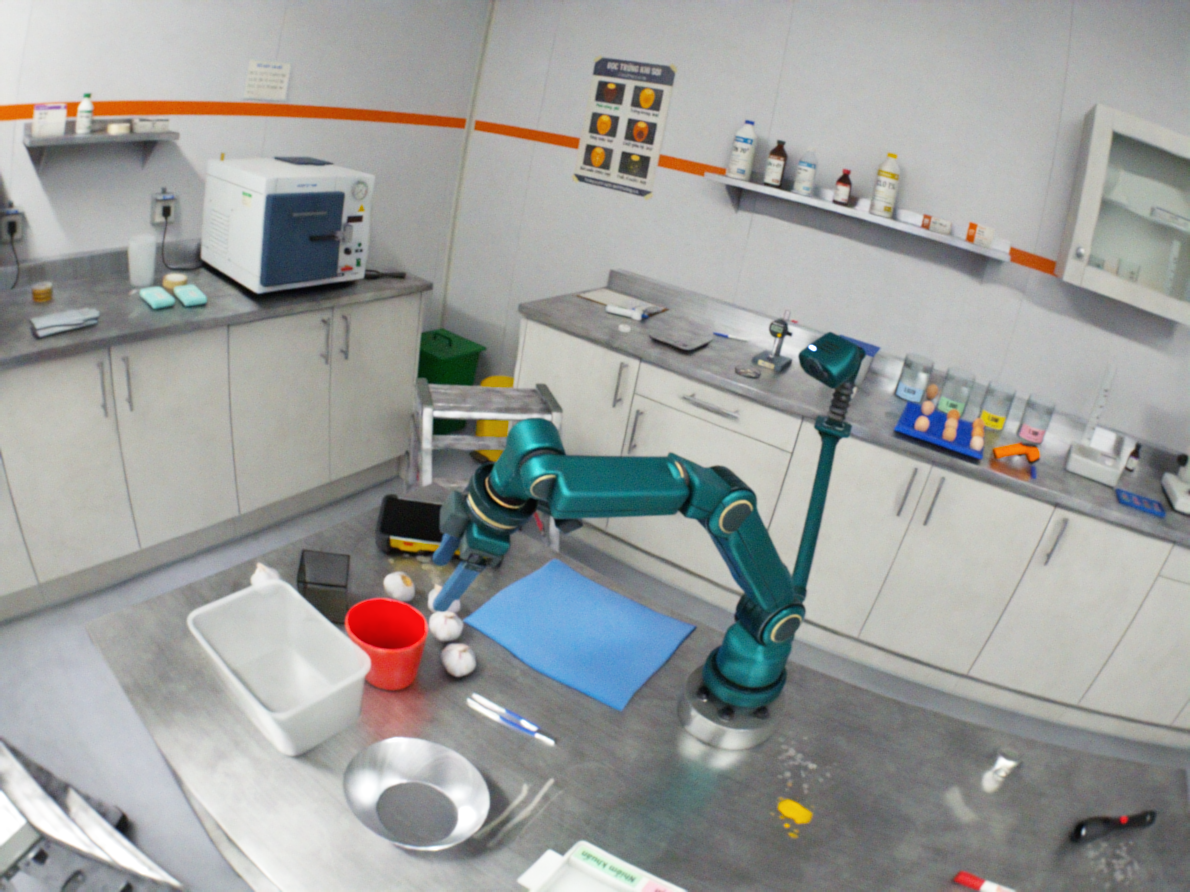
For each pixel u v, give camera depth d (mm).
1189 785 1237
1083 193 1846
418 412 2012
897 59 2372
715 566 2320
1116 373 2086
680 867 561
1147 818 506
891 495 1977
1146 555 1542
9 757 499
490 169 3403
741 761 746
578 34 3048
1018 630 1783
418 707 740
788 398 2096
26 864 257
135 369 1557
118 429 1529
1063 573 1698
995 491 1805
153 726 528
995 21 2145
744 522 654
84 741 975
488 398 2055
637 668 904
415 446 2102
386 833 512
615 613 1026
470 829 536
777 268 2743
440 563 723
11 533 1172
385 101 2896
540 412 2037
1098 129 1782
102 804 749
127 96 1772
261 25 2182
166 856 800
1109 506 1602
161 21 1785
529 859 544
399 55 2870
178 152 2049
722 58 2727
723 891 528
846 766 741
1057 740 1663
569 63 3093
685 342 2407
